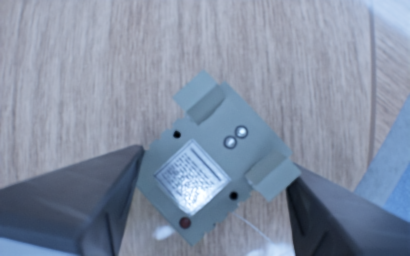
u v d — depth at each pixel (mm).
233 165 107
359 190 127
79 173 70
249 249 129
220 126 108
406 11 128
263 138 106
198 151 108
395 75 127
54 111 141
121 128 137
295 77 131
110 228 64
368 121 127
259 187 72
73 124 140
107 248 65
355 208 66
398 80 127
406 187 867
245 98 133
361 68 129
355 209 66
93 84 140
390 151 126
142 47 139
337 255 55
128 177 80
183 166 108
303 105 130
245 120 107
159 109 136
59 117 141
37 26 145
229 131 107
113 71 139
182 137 109
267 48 133
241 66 134
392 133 127
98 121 138
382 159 127
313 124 130
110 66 140
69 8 144
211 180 107
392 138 127
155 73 137
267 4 134
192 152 108
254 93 133
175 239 132
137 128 137
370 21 129
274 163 74
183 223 105
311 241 69
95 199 57
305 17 132
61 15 144
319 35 131
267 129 113
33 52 145
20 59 145
